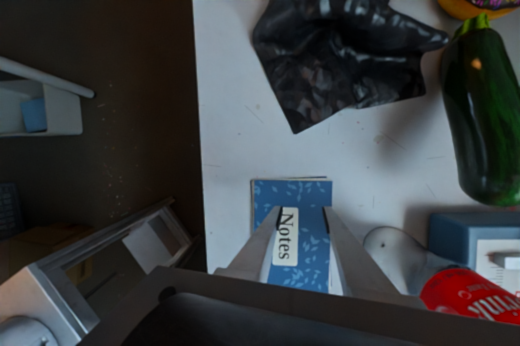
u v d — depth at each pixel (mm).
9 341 385
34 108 1028
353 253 89
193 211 1131
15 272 1004
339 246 96
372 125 209
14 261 994
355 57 202
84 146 1154
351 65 202
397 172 210
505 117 138
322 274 219
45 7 1111
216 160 225
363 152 212
